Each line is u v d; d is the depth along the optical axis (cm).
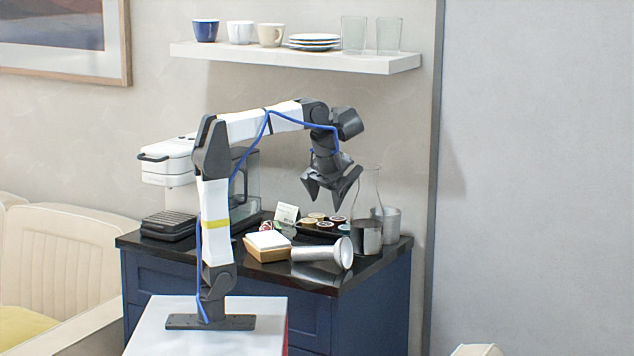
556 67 220.6
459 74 233.8
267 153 270.3
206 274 194.7
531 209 231.8
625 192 218.7
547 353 238.2
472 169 237.7
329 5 248.7
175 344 188.2
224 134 184.5
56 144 315.6
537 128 226.3
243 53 242.4
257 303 210.2
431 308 253.2
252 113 189.4
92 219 292.2
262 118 189.6
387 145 249.0
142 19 283.6
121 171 302.5
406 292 251.5
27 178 327.1
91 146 307.1
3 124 327.3
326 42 235.9
